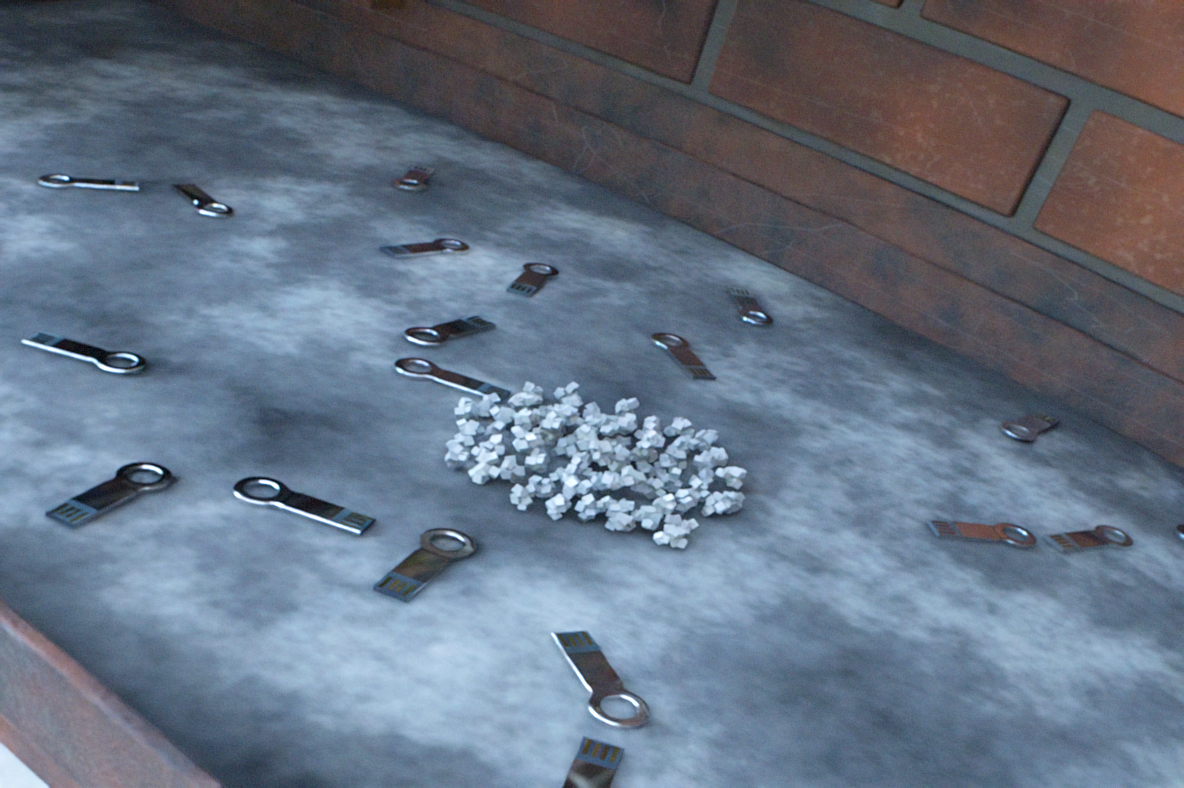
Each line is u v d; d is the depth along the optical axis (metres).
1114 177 0.566
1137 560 0.518
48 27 0.783
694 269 0.654
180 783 0.263
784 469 0.503
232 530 0.392
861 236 0.648
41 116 0.642
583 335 0.558
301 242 0.573
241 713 0.334
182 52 0.786
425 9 0.747
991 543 0.498
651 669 0.387
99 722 0.274
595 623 0.398
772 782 0.361
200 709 0.331
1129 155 0.556
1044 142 0.577
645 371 0.543
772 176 0.670
